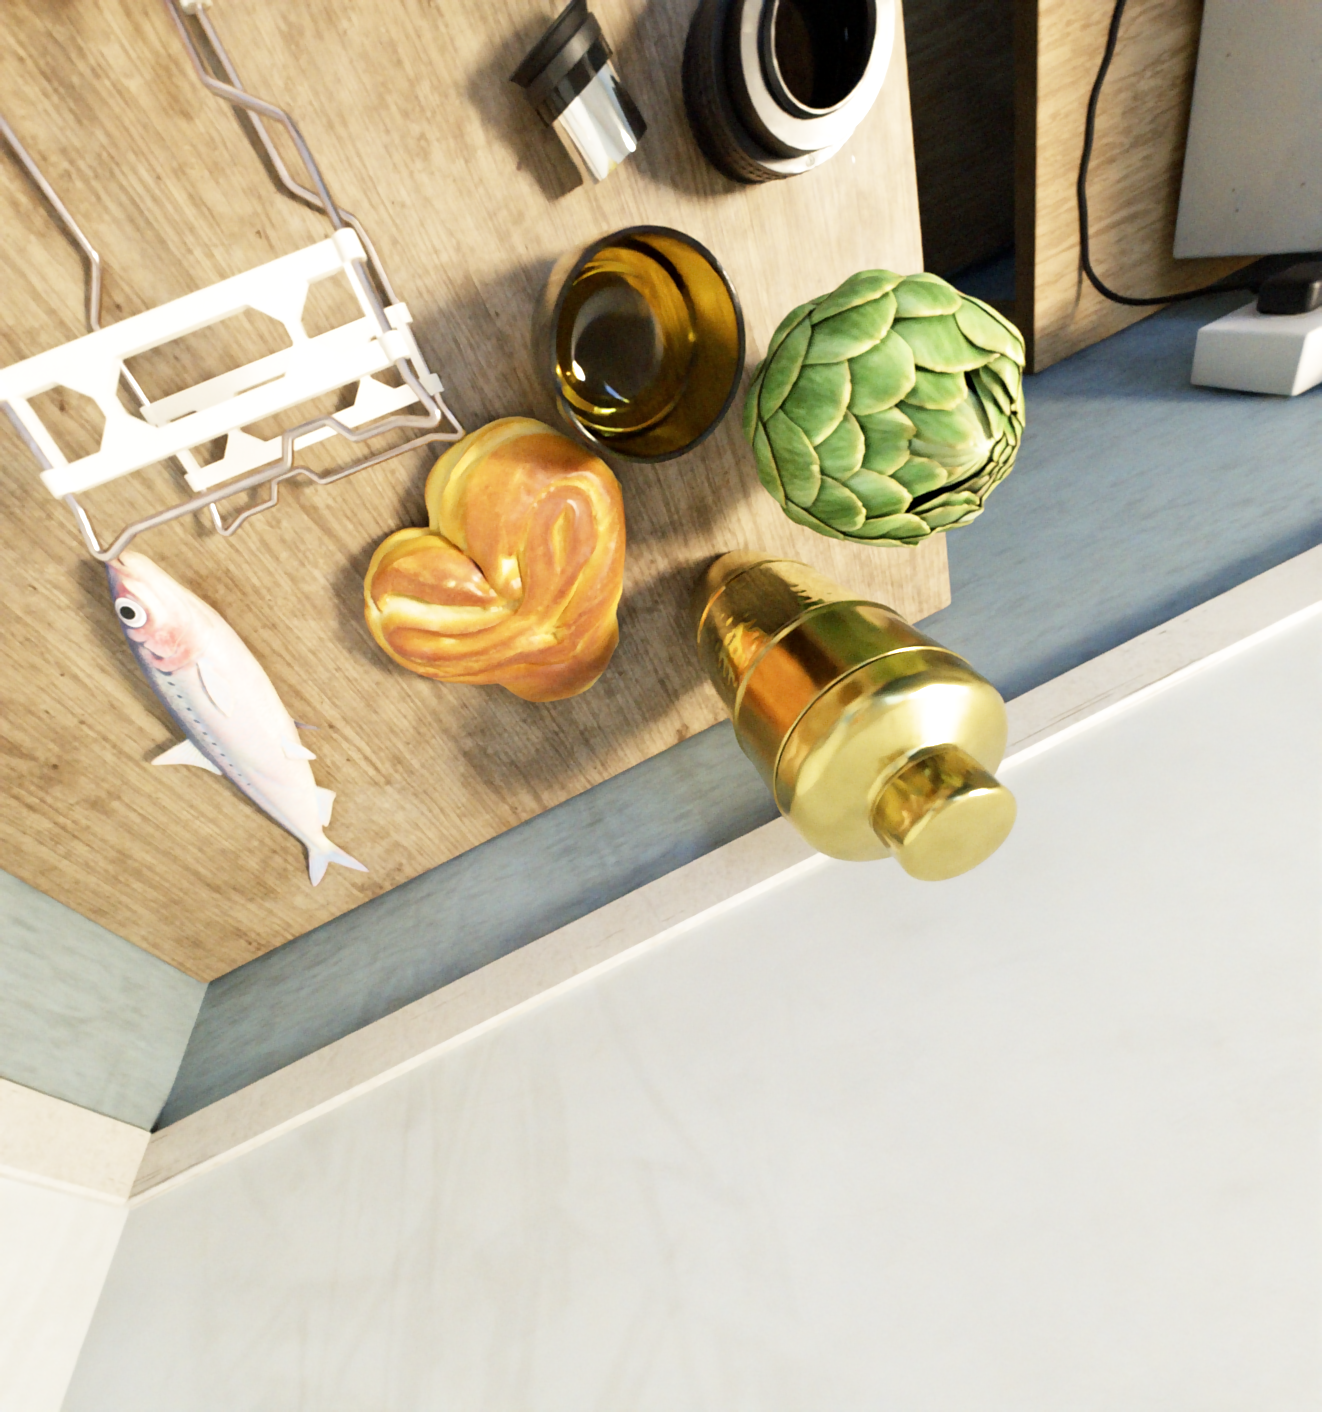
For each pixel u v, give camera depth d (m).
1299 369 0.458
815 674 0.241
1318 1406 0.166
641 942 0.341
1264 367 0.478
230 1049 0.407
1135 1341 0.185
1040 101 0.531
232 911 0.425
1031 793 0.323
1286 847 0.262
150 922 0.412
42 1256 0.305
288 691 0.351
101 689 0.324
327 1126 0.339
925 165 0.912
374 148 0.242
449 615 0.311
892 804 0.221
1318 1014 0.221
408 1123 0.322
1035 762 0.336
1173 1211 0.201
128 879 0.390
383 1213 0.294
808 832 0.247
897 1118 0.246
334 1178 0.316
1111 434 0.534
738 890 0.341
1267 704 0.310
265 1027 0.409
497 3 0.229
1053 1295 0.197
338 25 0.222
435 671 0.331
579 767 0.436
